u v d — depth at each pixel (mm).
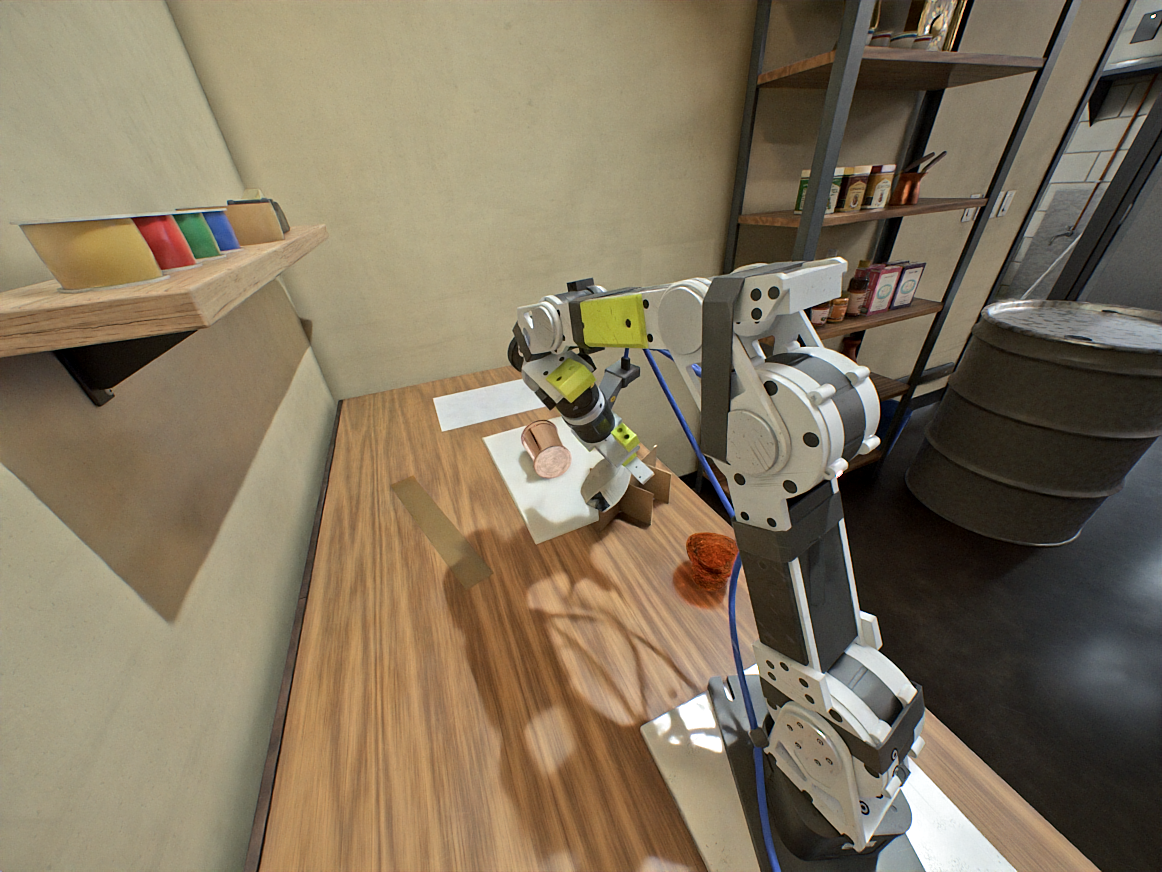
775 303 207
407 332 1230
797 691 280
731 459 253
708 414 256
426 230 1125
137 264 295
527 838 365
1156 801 1009
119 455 376
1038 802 1020
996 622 1421
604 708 452
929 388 2643
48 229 262
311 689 488
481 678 487
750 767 382
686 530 673
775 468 232
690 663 489
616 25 1076
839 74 1016
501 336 1351
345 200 1025
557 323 383
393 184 1048
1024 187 2062
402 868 353
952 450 1769
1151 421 1368
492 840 365
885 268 1520
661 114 1223
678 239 1439
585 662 497
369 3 884
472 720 449
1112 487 1535
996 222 2106
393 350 1238
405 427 1030
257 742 460
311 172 976
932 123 1569
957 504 1791
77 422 342
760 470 237
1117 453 1437
